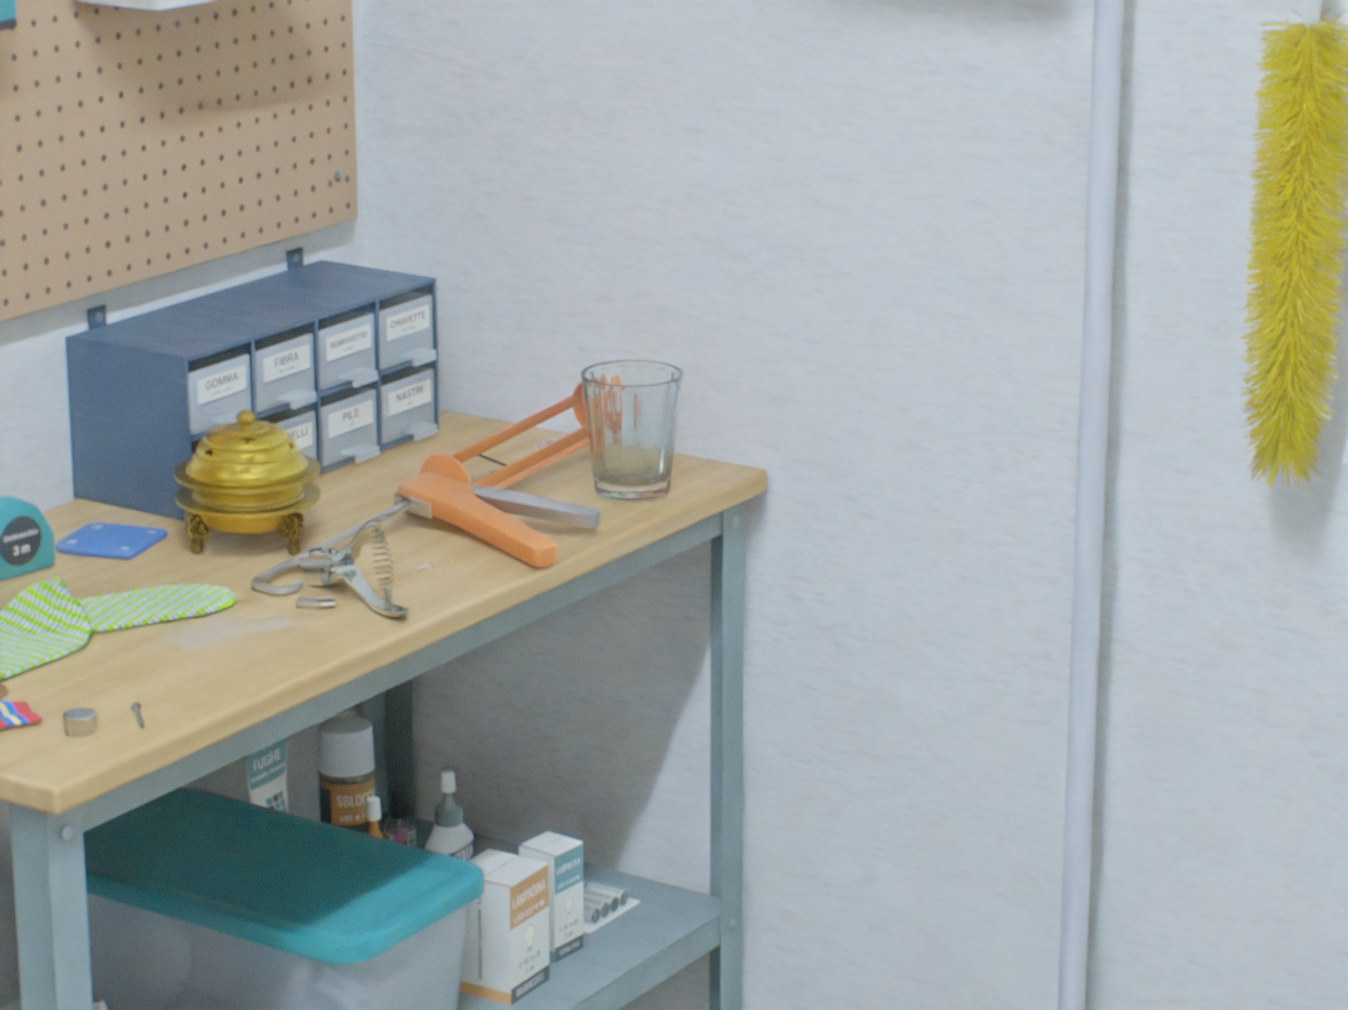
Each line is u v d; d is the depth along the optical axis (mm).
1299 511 2834
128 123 2968
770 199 3044
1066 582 2973
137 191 2991
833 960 3211
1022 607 3003
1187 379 2861
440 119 3224
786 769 3187
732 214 3070
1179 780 2959
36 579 2801
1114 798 2999
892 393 3023
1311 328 2715
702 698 3221
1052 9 2846
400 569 2825
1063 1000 2992
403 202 3273
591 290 3176
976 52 2895
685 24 3048
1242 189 2792
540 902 3031
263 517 2819
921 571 3052
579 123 3138
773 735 3186
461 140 3217
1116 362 2894
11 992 3055
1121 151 2843
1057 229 2894
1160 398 2879
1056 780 3027
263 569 2826
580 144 3143
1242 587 2880
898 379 3016
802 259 3041
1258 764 2913
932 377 2997
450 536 2910
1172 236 2836
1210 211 2812
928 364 2996
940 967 3145
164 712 2509
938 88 2924
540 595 2869
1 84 2832
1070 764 2930
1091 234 2797
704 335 3119
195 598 2738
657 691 3248
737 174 3057
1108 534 2938
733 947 3228
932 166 2945
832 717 3144
